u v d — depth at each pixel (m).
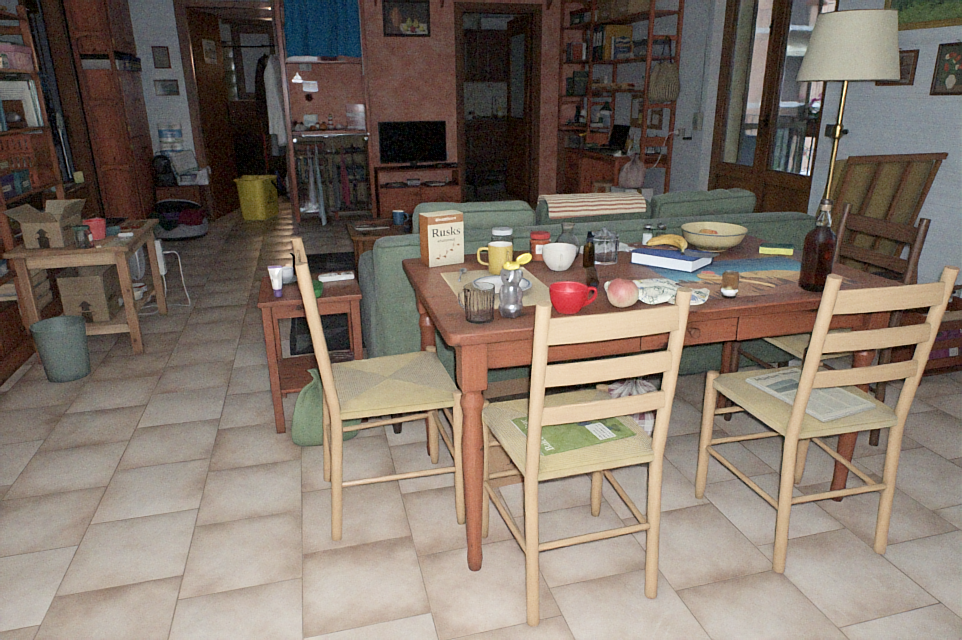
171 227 6.030
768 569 1.882
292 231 6.522
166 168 6.455
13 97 3.774
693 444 2.547
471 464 1.758
